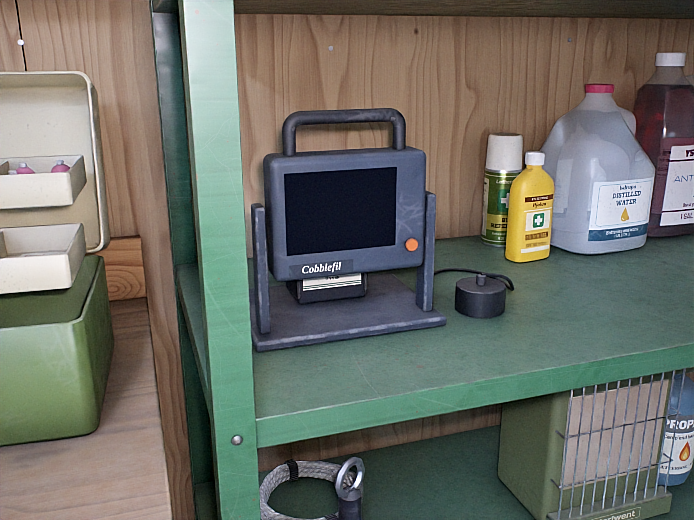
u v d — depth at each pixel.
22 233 0.715
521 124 1.102
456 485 1.082
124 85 0.893
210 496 1.059
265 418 0.568
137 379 0.720
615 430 0.958
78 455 0.584
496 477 1.102
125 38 0.878
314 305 0.785
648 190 1.005
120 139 0.911
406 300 0.799
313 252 0.685
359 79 0.993
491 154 1.025
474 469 1.123
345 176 0.673
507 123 1.093
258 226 0.670
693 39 1.163
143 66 0.894
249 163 0.976
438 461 1.146
